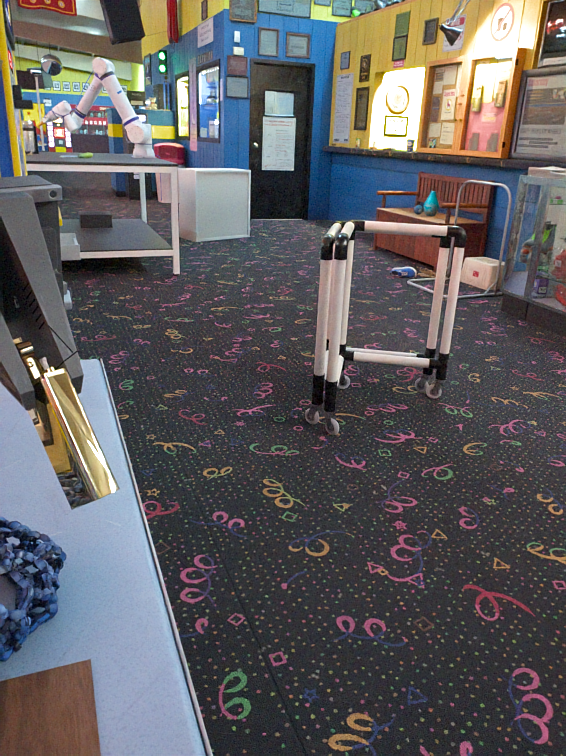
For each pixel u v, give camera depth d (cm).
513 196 539.5
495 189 560.2
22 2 840.7
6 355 26.7
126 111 527.6
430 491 211.4
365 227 262.8
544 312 405.8
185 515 192.2
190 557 173.3
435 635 149.5
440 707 130.3
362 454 234.3
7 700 26.8
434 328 279.8
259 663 139.4
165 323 383.0
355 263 593.3
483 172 573.1
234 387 290.9
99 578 34.6
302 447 237.6
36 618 30.1
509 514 200.1
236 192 690.3
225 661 139.5
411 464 228.6
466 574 171.3
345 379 291.8
